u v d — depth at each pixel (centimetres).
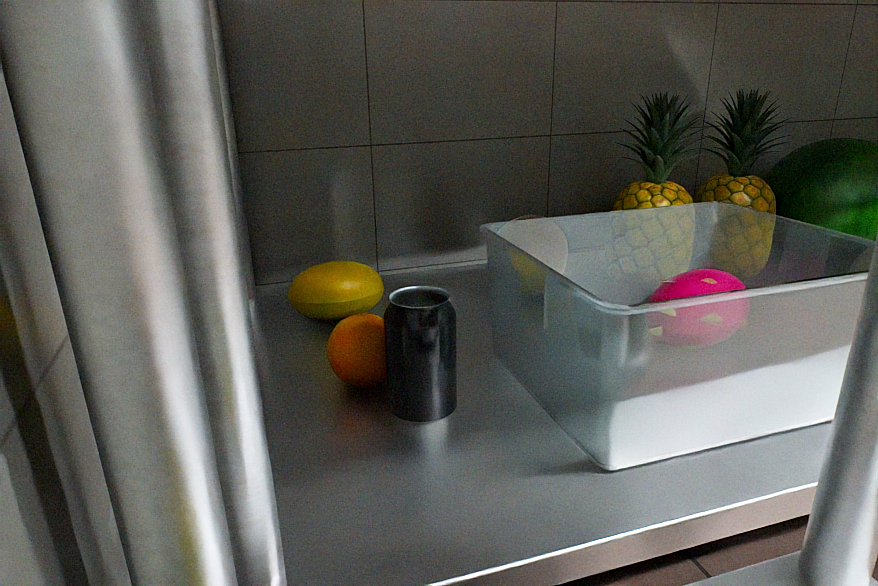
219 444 31.9
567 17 94.3
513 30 92.5
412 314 52.2
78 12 16.0
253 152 87.0
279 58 84.0
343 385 63.6
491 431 55.1
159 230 19.1
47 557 22.0
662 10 98.7
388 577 39.6
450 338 53.9
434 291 56.8
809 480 47.9
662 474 48.9
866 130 119.9
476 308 83.0
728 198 85.5
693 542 45.2
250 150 86.8
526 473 49.4
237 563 34.7
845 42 111.5
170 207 19.7
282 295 89.1
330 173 91.3
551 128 99.6
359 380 60.4
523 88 96.0
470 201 99.5
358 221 95.0
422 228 98.6
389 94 90.1
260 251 91.9
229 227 29.0
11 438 20.3
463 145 96.1
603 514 44.7
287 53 84.1
